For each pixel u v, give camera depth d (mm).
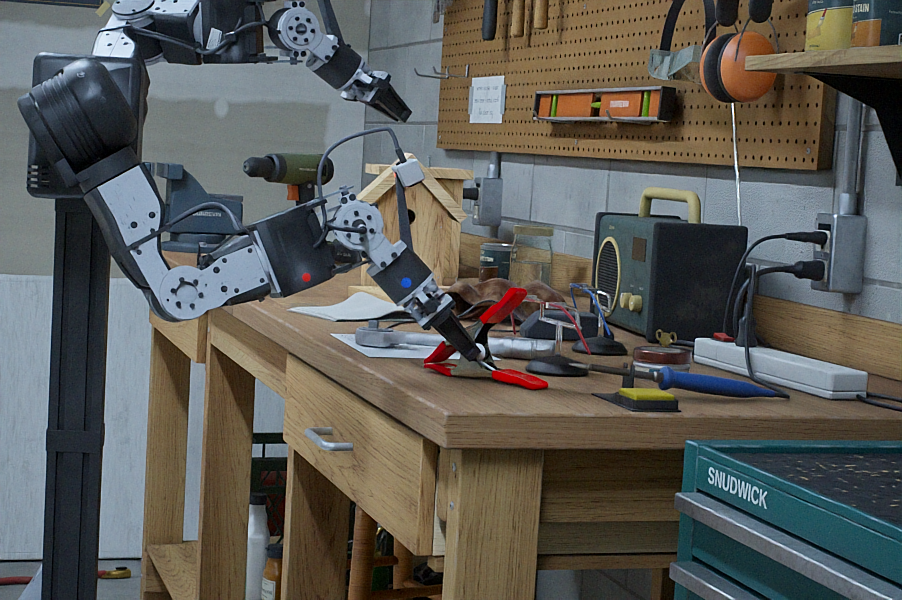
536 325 2400
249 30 2266
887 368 2201
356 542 2823
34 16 4595
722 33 2669
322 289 3035
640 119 2856
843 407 1905
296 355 2371
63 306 2002
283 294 1894
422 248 3063
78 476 2013
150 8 2287
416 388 1861
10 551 4565
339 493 2517
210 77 4748
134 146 1952
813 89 2393
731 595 1567
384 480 1946
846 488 1542
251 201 4817
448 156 4112
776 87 2496
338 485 2151
